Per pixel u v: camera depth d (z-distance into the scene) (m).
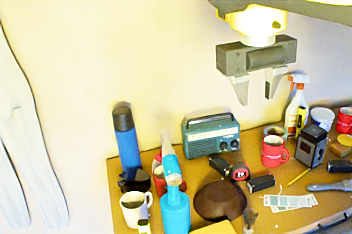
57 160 1.245
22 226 1.302
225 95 1.261
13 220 1.250
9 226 1.366
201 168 1.148
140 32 1.073
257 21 0.409
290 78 1.141
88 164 1.284
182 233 0.870
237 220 0.908
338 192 0.933
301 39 1.210
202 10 1.078
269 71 0.493
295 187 0.992
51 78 1.082
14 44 0.997
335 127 1.262
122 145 1.085
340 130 1.215
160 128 1.272
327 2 0.192
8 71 0.958
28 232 1.405
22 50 1.013
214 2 0.317
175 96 1.217
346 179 0.958
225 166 1.094
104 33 1.048
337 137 1.152
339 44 1.260
